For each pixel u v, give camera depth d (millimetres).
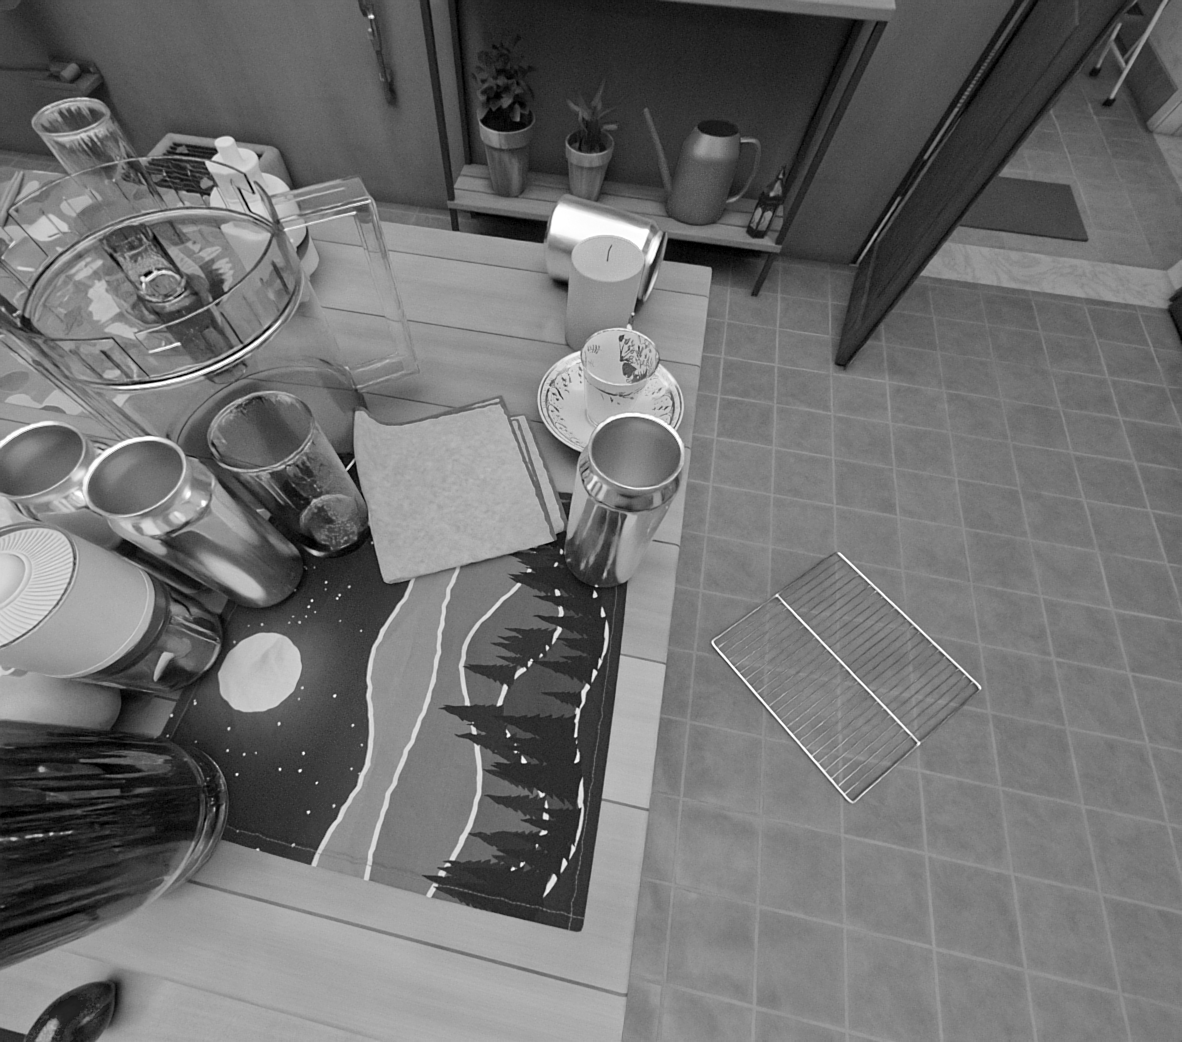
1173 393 1406
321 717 302
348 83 1453
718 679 1081
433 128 1513
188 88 1553
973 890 924
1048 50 900
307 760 292
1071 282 1590
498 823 278
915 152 1327
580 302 379
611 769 291
